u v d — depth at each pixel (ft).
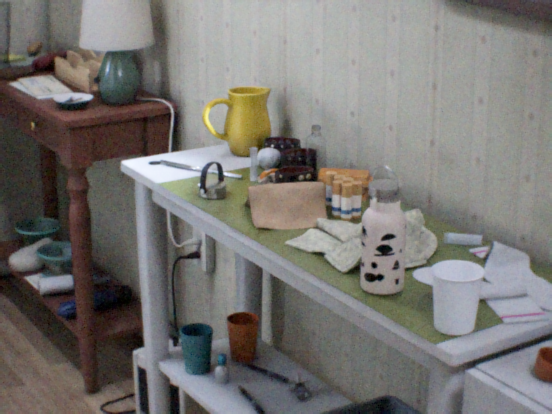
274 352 8.711
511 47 6.245
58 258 11.215
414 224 6.483
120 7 9.385
